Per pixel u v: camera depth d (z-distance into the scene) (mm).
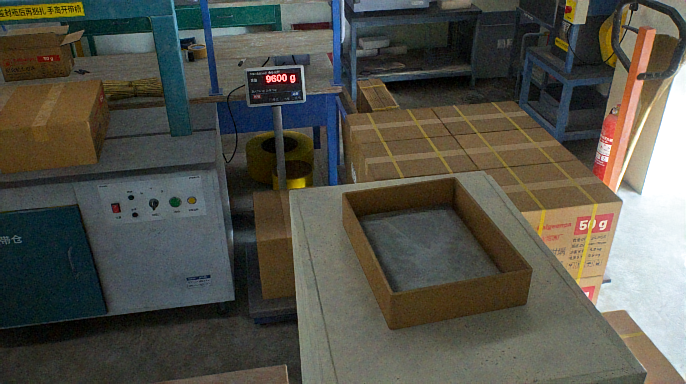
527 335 625
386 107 3008
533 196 1946
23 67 2796
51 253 2210
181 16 4024
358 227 714
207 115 2485
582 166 2115
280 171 2743
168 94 2222
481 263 724
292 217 843
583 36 3539
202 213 2251
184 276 2381
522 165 2132
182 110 2262
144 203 2189
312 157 3248
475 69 4636
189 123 2293
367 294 685
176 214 2234
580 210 1905
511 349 609
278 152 2694
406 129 2405
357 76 4539
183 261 2345
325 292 689
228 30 4803
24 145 2044
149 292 2391
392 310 620
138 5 2050
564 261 2004
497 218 815
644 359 1697
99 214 2181
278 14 4125
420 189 807
